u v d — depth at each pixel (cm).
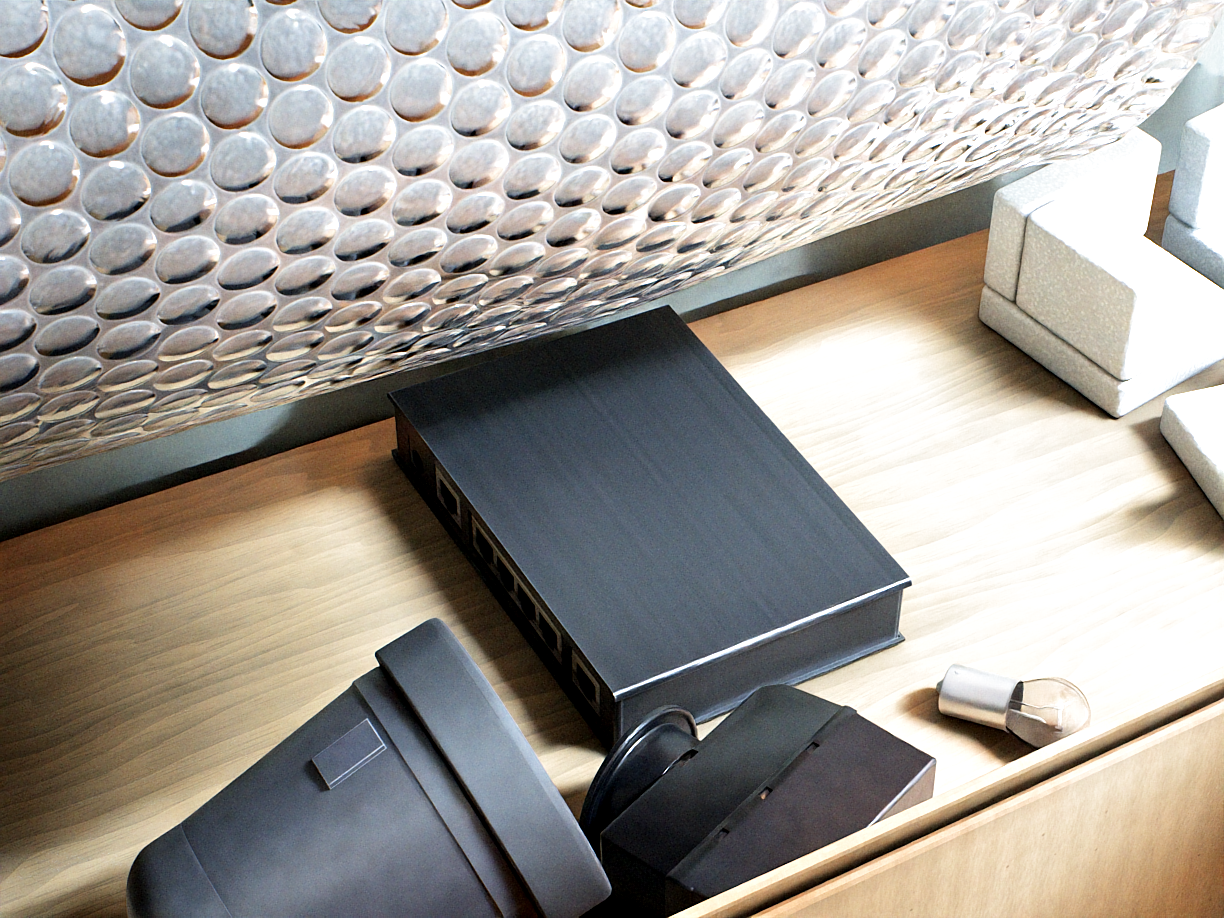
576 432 77.6
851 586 73.9
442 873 55.1
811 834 63.9
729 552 74.4
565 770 71.5
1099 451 83.6
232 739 71.2
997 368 86.2
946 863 50.4
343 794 55.0
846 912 49.4
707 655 71.4
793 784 65.1
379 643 74.4
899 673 75.5
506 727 55.0
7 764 69.8
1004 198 83.8
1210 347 86.3
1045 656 76.5
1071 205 85.0
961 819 50.3
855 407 84.0
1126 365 83.0
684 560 74.0
